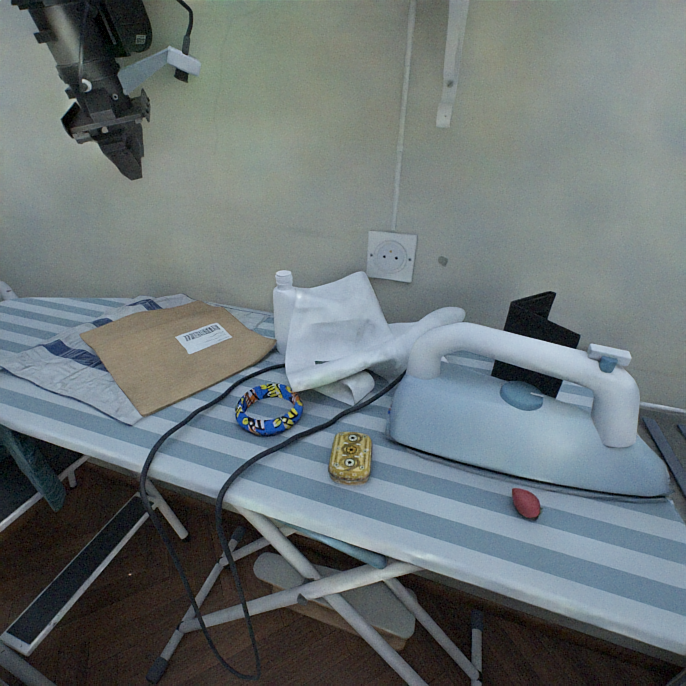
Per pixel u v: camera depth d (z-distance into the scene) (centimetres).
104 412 45.5
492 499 35.7
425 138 53.0
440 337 37.2
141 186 72.5
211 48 56.2
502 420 35.8
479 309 62.8
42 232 87.9
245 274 74.9
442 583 106.2
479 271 59.7
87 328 62.0
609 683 90.7
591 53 43.3
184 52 42.9
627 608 27.7
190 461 39.2
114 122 41.4
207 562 113.8
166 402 46.7
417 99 51.0
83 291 93.7
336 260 66.9
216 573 108.7
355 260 65.7
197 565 113.0
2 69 69.6
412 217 58.9
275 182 63.4
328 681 90.0
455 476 38.0
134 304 68.7
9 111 73.8
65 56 38.8
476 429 36.6
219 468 38.4
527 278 57.9
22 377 51.4
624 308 55.6
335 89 53.6
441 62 48.2
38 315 68.3
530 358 33.7
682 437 45.8
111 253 84.0
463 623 101.1
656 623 26.9
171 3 54.9
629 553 31.3
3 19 64.6
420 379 39.9
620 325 56.9
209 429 43.3
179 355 56.1
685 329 54.3
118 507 129.5
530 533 32.7
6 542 118.1
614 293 55.0
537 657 94.9
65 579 88.4
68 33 37.6
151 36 44.7
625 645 93.8
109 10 39.7
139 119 42.5
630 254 51.9
